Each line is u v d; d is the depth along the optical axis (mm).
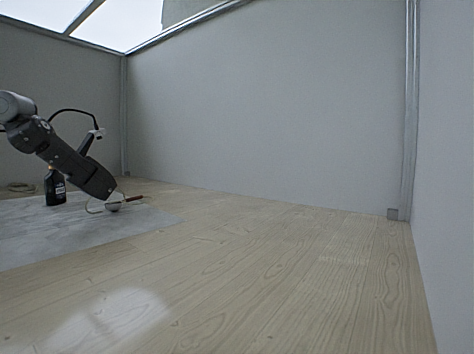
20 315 226
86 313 240
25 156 1001
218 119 963
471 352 127
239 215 650
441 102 284
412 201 548
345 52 657
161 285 305
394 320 236
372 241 458
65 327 217
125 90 1384
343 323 236
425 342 203
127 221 565
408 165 569
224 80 930
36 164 1041
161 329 226
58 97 1101
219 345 209
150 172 1286
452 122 228
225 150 953
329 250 424
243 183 913
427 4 400
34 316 227
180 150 1117
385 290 292
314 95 725
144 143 1302
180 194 909
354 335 219
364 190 659
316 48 706
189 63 1042
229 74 913
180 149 1116
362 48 628
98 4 852
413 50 538
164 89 1162
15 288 271
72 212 616
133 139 1374
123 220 571
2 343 190
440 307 205
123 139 1401
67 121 1147
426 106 411
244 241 470
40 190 896
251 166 885
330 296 285
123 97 1377
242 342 213
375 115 626
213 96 970
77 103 1181
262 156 854
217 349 204
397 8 566
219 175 982
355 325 232
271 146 830
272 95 811
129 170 1430
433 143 329
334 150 703
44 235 447
